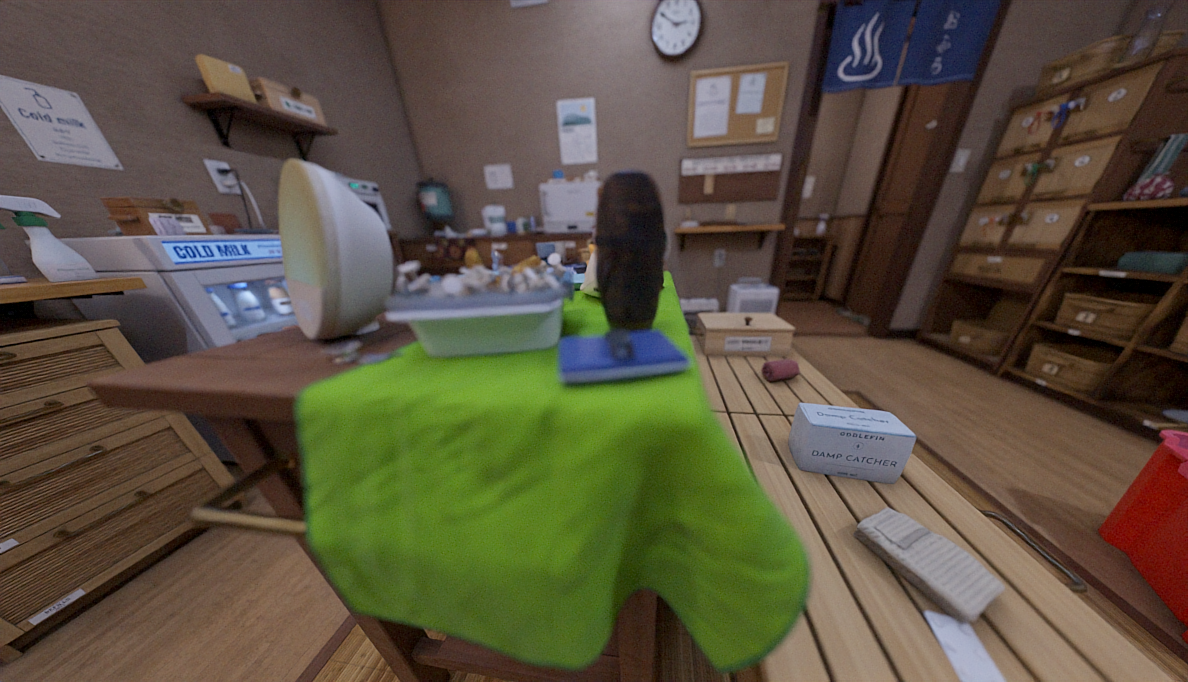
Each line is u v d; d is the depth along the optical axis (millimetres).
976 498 924
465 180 2205
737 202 2027
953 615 308
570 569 189
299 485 318
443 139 2111
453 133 2087
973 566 328
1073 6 1482
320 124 1404
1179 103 1149
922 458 1090
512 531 191
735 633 208
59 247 673
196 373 242
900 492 459
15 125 824
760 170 1922
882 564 362
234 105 1140
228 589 737
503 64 1887
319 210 245
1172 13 1336
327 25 1580
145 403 233
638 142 1962
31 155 846
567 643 217
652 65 1792
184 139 1117
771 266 2160
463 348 254
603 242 259
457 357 257
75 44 905
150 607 704
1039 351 1476
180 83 1104
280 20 1386
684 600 255
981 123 1702
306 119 1359
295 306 325
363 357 256
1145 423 1143
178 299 829
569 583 192
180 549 837
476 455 190
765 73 1731
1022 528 829
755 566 178
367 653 616
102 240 781
